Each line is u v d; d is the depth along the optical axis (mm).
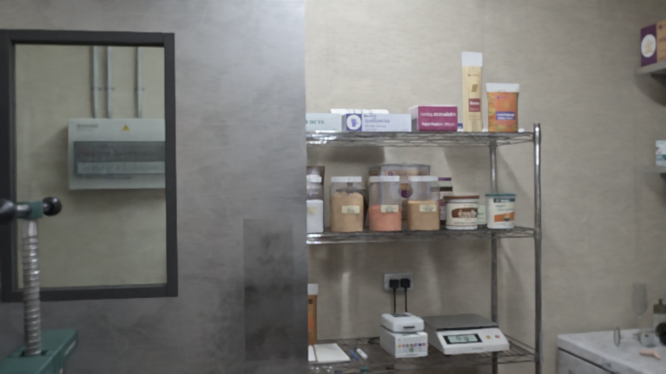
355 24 2679
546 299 2840
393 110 2710
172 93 1302
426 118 2338
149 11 1296
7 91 1244
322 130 2268
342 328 2671
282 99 1346
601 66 2889
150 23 1297
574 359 2655
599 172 2887
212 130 1320
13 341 1249
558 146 2849
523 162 2818
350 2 2675
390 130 2309
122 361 1287
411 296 2725
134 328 1292
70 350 939
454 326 2434
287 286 1347
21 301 1249
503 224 2402
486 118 2786
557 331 2850
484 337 2398
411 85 2724
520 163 2816
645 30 2764
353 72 2678
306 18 2641
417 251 2730
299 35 1352
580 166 2869
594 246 2883
